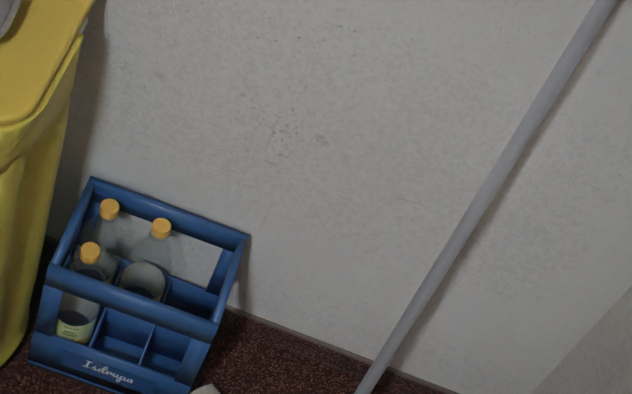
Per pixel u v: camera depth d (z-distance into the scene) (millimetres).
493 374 2131
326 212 1911
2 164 1518
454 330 2062
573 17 1513
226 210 1968
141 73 1776
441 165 1768
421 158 1767
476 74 1621
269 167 1863
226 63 1718
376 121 1733
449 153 1746
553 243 1836
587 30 1431
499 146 1711
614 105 1604
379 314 2080
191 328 1862
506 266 1903
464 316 2026
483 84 1632
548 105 1516
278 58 1687
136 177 1960
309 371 2207
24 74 1495
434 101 1676
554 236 1824
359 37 1622
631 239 1788
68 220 2093
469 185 1786
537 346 2039
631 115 1609
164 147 1888
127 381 2029
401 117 1715
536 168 1726
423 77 1648
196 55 1721
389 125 1733
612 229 1782
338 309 2098
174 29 1693
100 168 1965
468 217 1673
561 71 1477
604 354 1866
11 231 1681
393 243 1928
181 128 1845
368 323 2107
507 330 2026
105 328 2100
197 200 1966
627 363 1761
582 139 1663
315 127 1772
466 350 2097
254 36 1667
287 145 1816
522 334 2025
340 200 1881
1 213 1615
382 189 1838
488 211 1818
